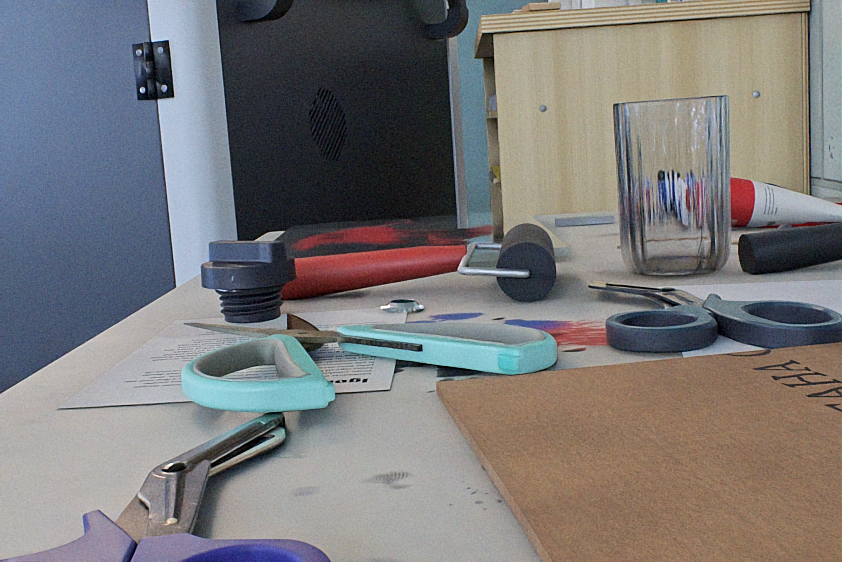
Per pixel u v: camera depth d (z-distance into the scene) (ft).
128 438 1.181
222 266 1.798
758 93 3.632
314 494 0.962
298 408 1.173
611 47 3.629
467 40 13.150
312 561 0.739
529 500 0.864
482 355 1.347
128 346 1.707
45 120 3.652
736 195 2.662
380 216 4.489
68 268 3.717
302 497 0.956
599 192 3.705
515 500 0.866
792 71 3.622
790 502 0.829
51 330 3.800
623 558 0.746
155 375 1.474
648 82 3.643
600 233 2.827
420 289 2.088
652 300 1.807
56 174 3.670
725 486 0.871
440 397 1.253
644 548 0.761
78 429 1.232
